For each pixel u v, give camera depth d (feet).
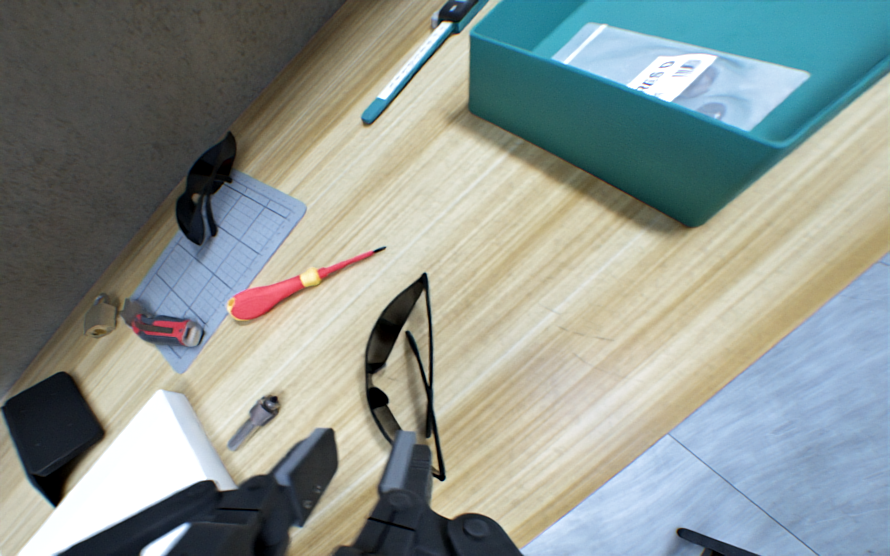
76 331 1.388
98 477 1.034
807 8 0.597
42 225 1.160
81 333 1.367
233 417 0.931
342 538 0.734
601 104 0.573
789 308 0.522
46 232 1.184
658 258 0.616
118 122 1.082
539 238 0.715
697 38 0.666
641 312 0.608
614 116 0.570
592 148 0.649
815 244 0.526
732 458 2.495
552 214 0.715
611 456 0.577
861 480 2.188
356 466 0.760
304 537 0.769
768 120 0.583
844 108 0.527
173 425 1.006
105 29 0.906
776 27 0.611
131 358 1.183
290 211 1.022
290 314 0.935
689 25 0.679
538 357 0.663
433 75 0.941
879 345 2.296
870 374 2.284
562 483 0.598
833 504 2.217
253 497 0.269
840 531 2.175
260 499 0.265
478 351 0.713
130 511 0.998
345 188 0.968
